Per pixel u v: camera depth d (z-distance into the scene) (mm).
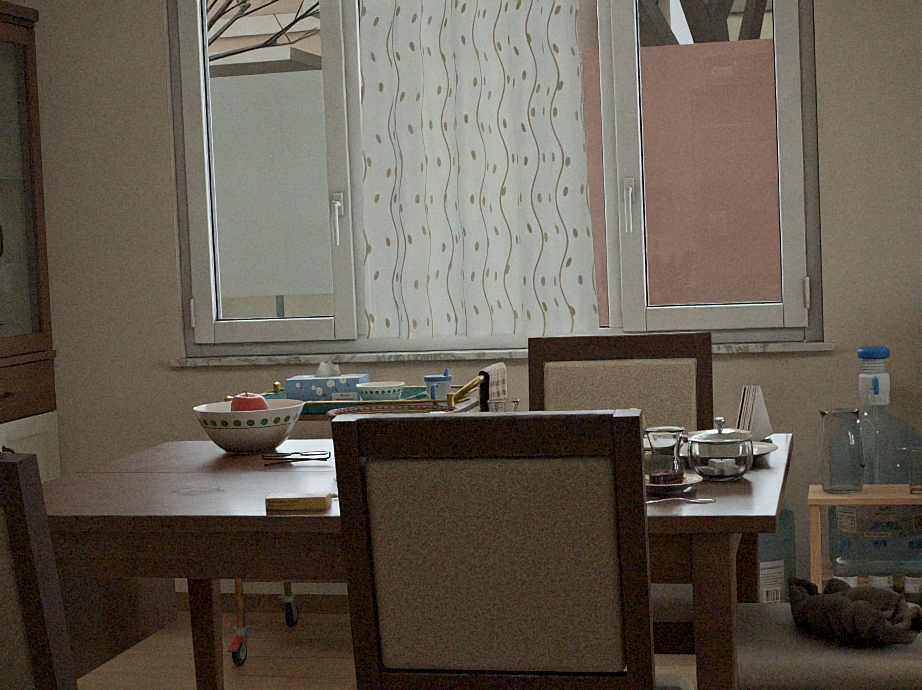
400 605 2007
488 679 2006
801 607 2567
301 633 4644
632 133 4553
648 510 2228
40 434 4932
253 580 4303
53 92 4964
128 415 4989
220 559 2406
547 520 1941
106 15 4901
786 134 4450
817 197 4465
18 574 1740
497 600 1978
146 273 4936
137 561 2440
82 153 4956
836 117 4405
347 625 4719
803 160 4466
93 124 4940
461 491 1956
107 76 4916
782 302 4518
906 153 4368
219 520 2342
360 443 1971
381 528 1990
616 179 4596
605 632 1956
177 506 2439
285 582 4691
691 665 4120
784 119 4448
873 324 4426
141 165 4912
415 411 3063
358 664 2036
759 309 4507
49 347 4988
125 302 4961
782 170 4461
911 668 2361
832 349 4425
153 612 3197
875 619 2444
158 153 4895
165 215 4906
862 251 4417
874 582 4018
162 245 4916
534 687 1995
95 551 2455
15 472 1705
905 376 4416
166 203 4902
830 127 4411
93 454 5029
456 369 4723
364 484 1993
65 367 5029
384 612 2014
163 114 4881
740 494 2327
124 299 4961
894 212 4388
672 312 4566
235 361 4852
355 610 2019
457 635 2000
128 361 4975
